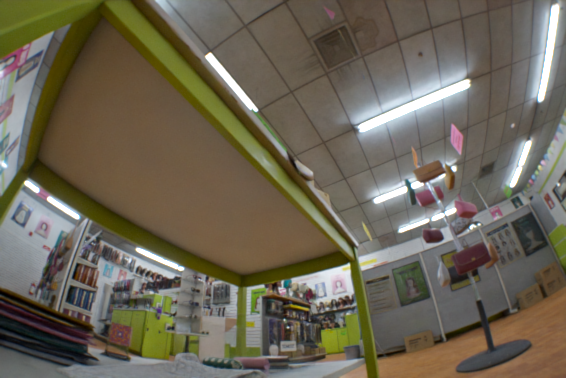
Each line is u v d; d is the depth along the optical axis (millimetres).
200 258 998
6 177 3252
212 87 394
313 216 640
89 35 262
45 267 3017
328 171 4774
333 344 6509
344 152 4359
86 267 2278
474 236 3124
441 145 4254
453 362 1073
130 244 7255
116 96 376
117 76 343
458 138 3130
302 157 4428
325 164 4606
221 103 407
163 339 3257
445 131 3959
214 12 2328
